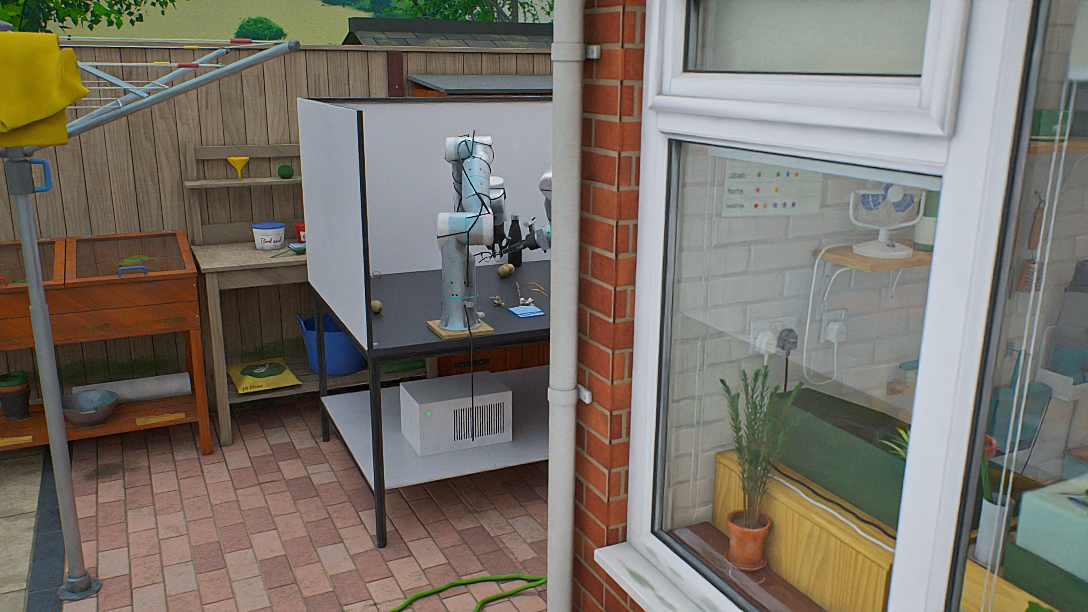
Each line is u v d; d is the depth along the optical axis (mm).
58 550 3258
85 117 2851
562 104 1955
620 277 1992
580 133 1987
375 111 3975
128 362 4413
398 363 4564
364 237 2972
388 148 4041
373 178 4045
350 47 4504
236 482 3799
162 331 3841
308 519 3498
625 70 1872
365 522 3481
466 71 4817
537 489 3766
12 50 1986
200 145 4319
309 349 4439
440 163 4160
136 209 4262
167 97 2402
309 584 3064
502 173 4303
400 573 3135
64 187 4105
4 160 3976
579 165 2004
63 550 3259
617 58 1868
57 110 2031
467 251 3184
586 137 2024
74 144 4082
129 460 3998
